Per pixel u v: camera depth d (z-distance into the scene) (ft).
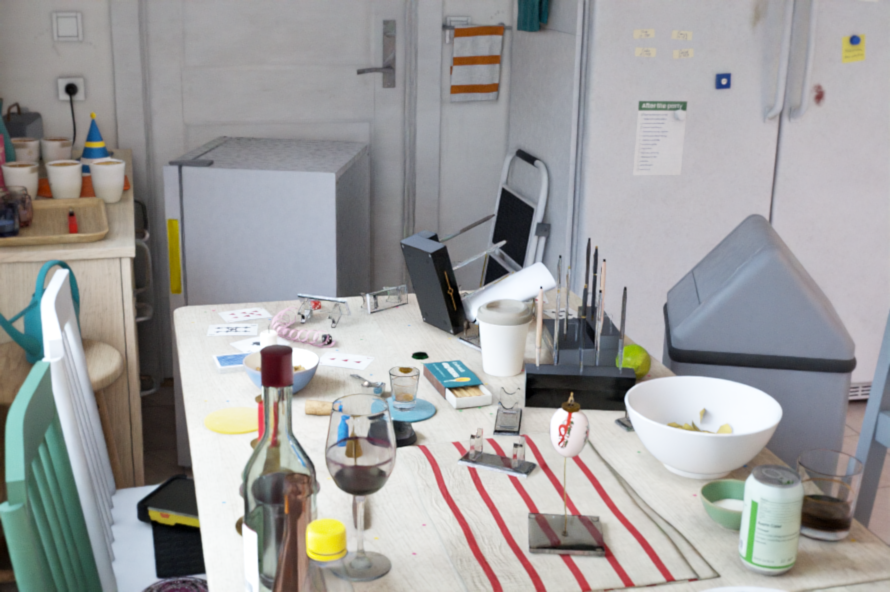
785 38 10.738
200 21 11.873
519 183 12.499
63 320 6.322
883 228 11.815
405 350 6.732
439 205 12.812
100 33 11.419
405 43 12.458
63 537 4.987
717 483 4.884
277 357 3.723
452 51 12.237
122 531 6.543
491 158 12.810
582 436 4.548
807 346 7.858
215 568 4.375
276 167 9.918
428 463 5.262
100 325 8.169
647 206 11.072
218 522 4.719
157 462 10.867
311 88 12.341
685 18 10.632
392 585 4.289
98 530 5.707
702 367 8.000
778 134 11.266
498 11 12.364
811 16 10.761
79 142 11.660
